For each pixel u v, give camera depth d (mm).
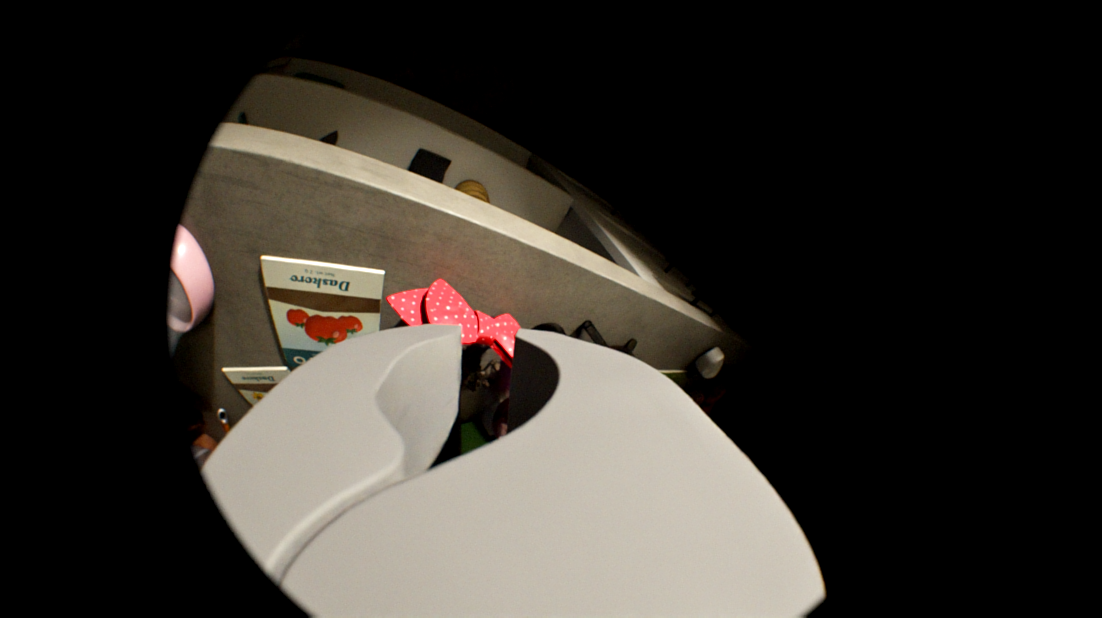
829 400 4255
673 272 819
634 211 1321
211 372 134
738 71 833
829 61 681
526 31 610
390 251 148
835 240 2492
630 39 692
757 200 1530
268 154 78
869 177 1175
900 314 2161
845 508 747
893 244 1411
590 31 650
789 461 1101
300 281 132
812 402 4555
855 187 1584
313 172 97
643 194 1257
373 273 151
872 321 4415
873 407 3087
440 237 155
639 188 1224
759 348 748
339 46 423
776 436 1167
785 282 2712
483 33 579
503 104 786
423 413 61
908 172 812
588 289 235
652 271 538
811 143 1246
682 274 878
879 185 1108
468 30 557
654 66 790
